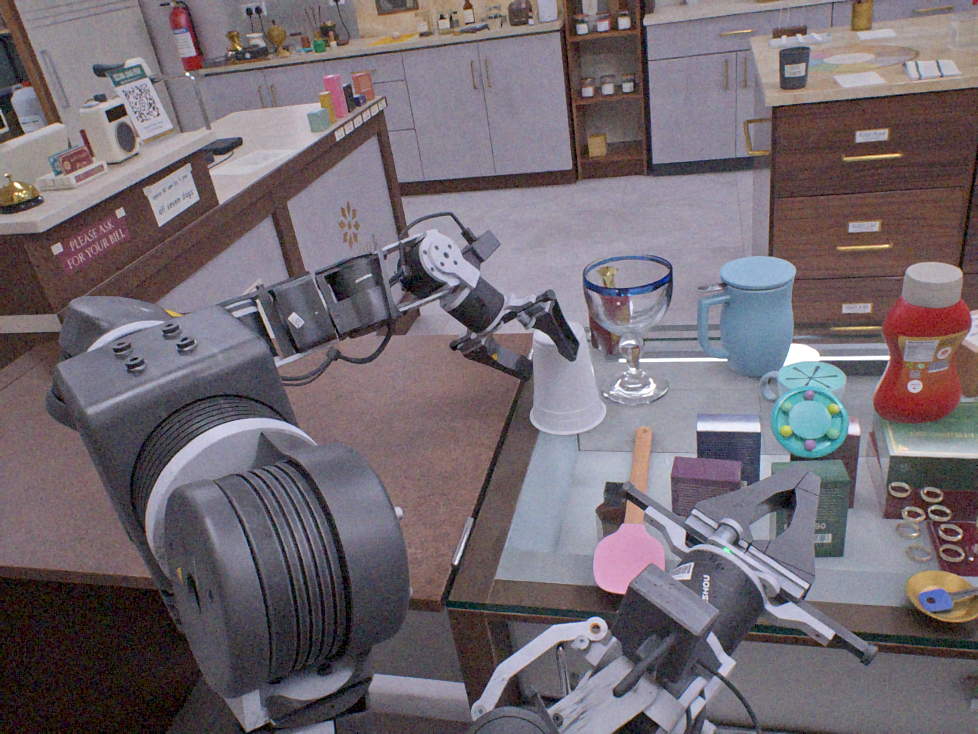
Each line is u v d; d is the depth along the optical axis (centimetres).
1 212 144.7
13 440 118.2
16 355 155.3
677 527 52.7
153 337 49.3
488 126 458.7
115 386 44.2
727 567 48.0
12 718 135.8
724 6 410.6
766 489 53.7
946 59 215.7
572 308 325.9
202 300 194.6
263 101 483.7
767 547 50.6
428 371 117.7
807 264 232.1
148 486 42.1
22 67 565.5
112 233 161.4
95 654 154.3
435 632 160.0
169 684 175.1
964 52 219.7
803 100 209.1
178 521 36.9
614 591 72.3
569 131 451.3
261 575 34.0
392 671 169.8
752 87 418.0
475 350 96.5
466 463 96.3
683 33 412.9
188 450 40.8
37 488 105.8
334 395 115.6
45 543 94.9
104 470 43.3
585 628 45.8
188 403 45.2
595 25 444.5
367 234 289.1
